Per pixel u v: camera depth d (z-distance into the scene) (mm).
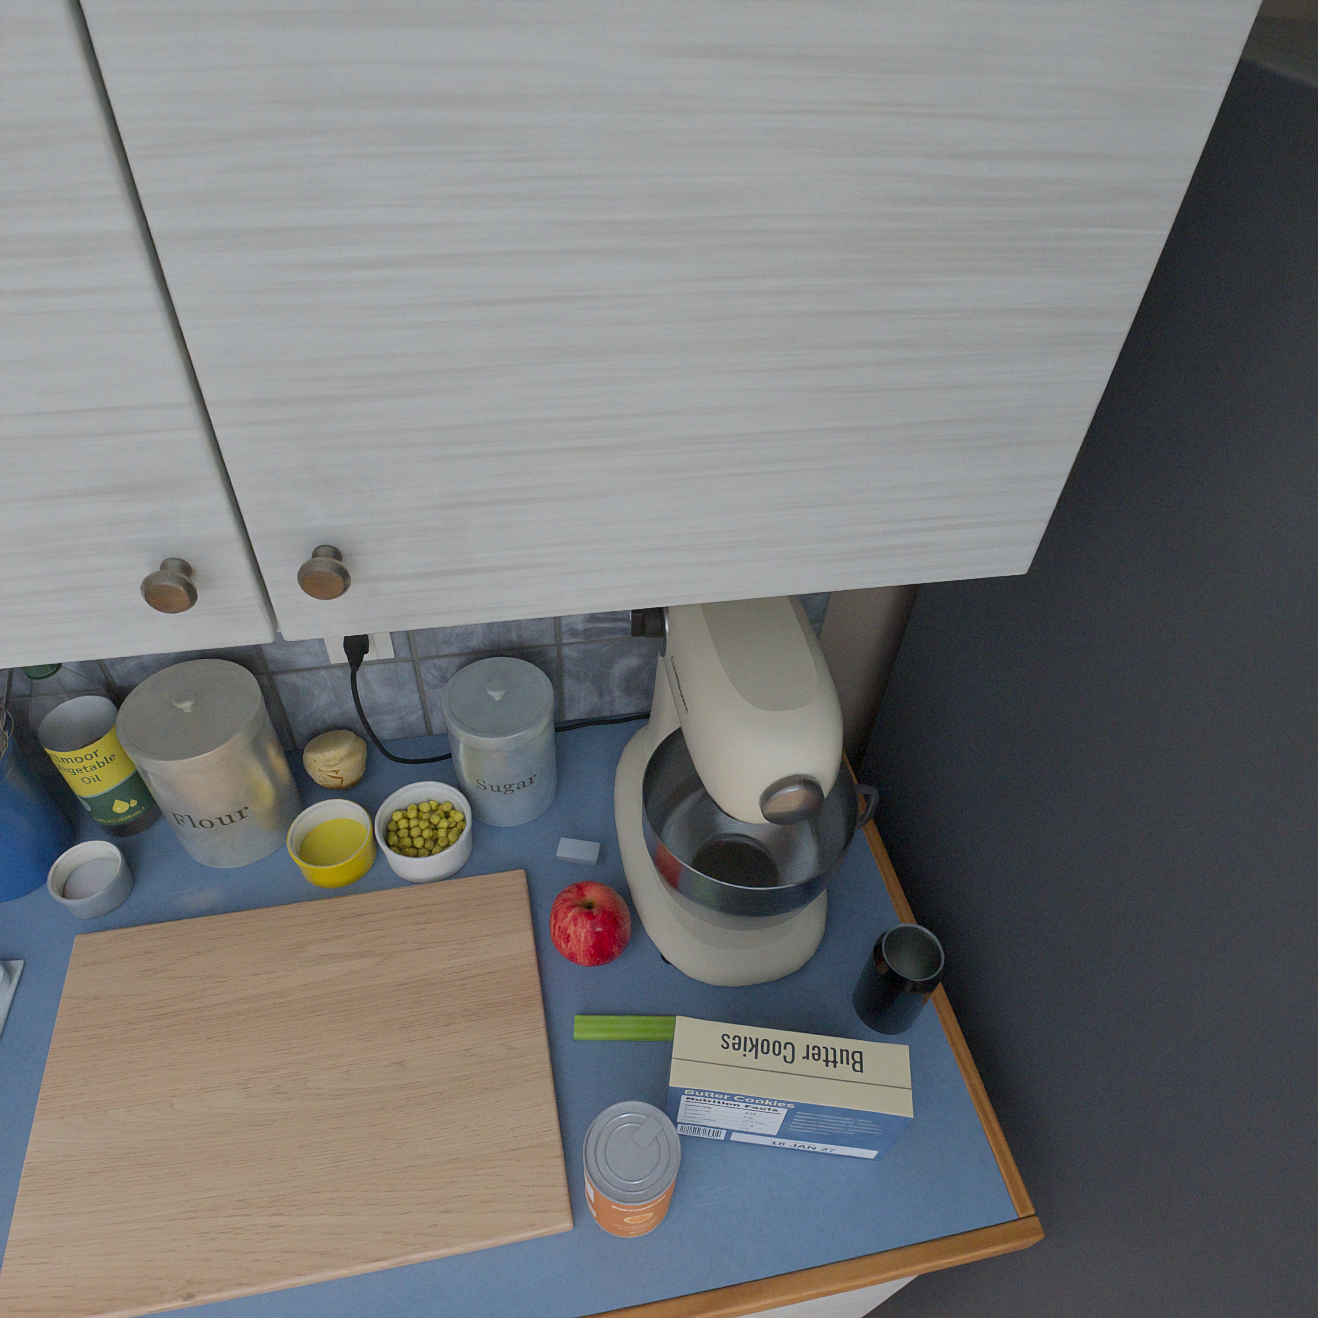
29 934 898
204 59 339
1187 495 588
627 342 457
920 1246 740
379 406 457
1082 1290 789
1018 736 823
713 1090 712
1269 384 513
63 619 511
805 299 458
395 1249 706
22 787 882
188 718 871
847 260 448
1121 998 705
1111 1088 727
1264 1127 566
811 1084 719
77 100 339
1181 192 452
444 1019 843
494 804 990
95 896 891
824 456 531
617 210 410
